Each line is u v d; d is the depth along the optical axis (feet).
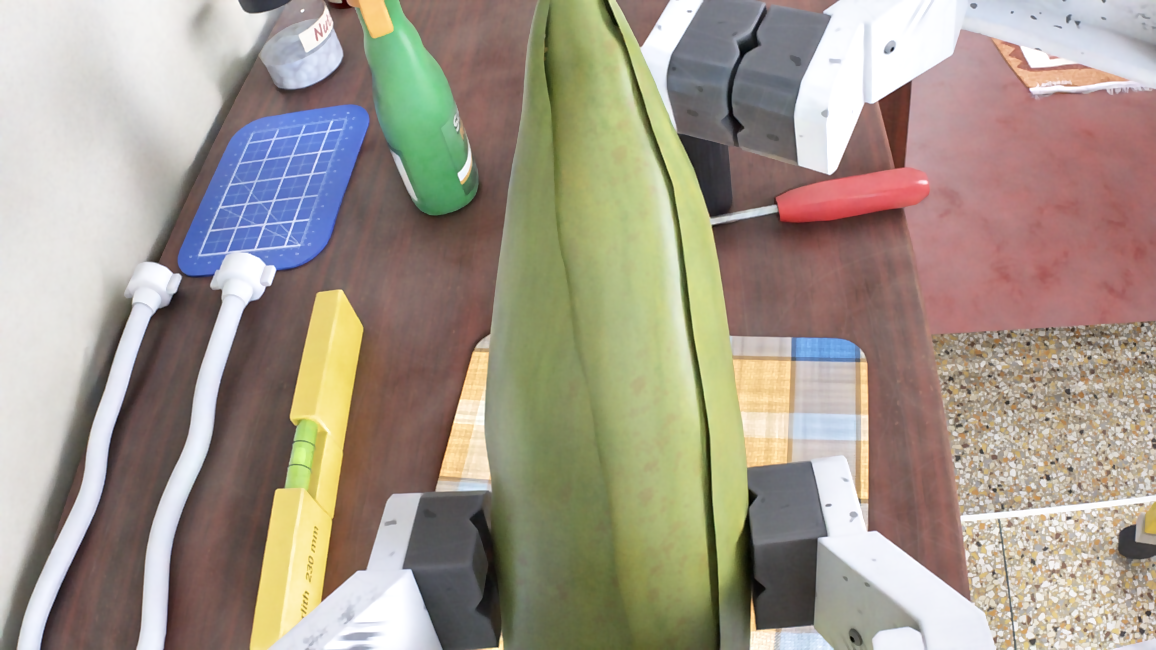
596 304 0.340
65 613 1.594
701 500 0.355
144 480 1.769
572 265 0.342
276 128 2.424
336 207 2.162
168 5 2.323
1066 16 0.463
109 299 2.082
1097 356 4.359
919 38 0.435
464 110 2.316
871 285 1.748
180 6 2.384
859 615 0.348
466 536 0.394
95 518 1.729
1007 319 4.618
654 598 0.355
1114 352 4.350
